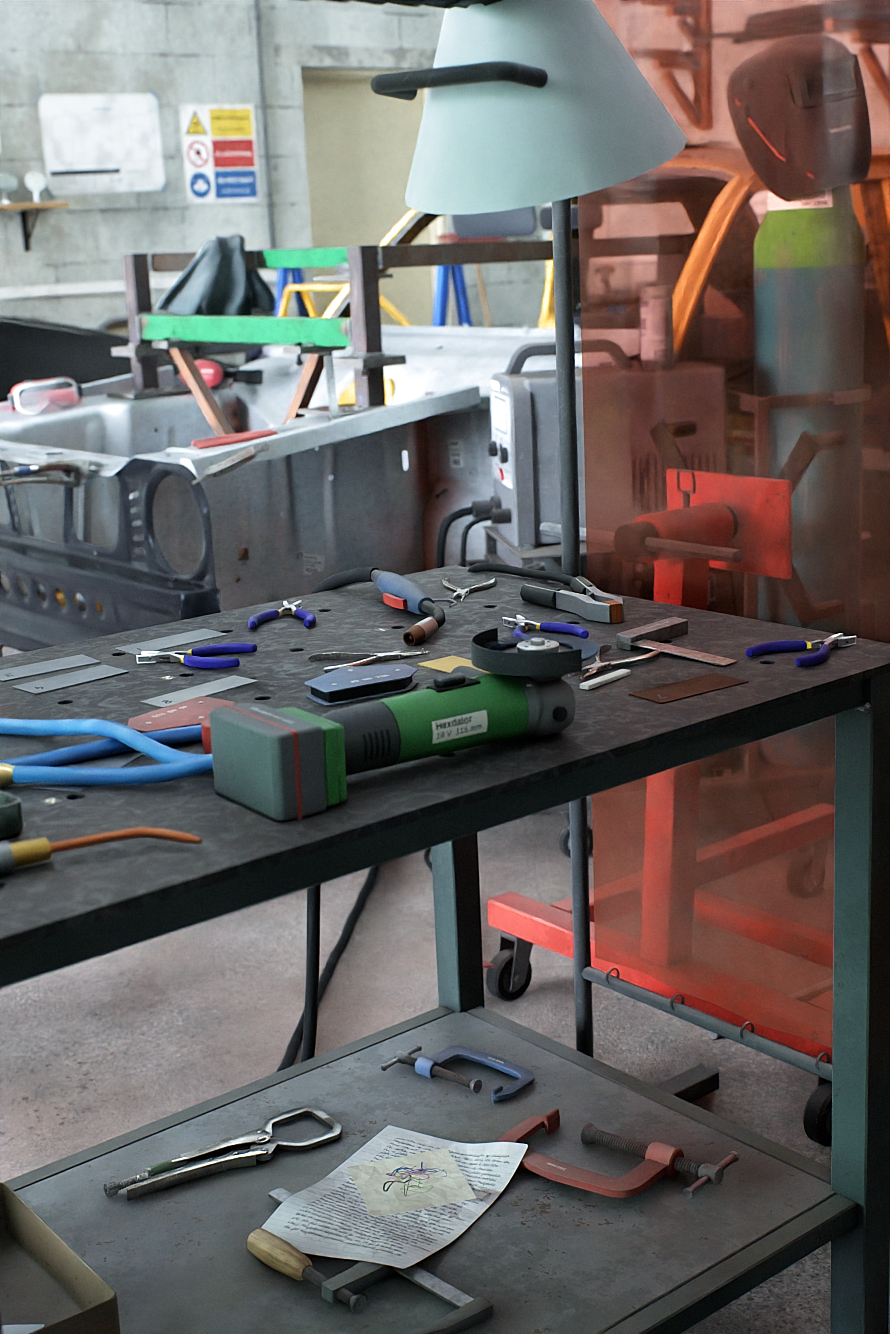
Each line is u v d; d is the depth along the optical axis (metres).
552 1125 2.215
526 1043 2.462
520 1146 2.140
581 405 3.592
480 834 3.949
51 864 1.376
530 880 3.660
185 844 1.407
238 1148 2.194
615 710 1.732
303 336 4.035
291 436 3.589
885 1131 2.027
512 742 1.642
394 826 1.454
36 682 1.941
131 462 3.609
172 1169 2.146
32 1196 2.126
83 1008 3.149
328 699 1.801
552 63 1.533
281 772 1.436
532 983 3.166
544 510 3.630
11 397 4.453
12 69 7.524
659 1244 1.967
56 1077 2.893
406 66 8.837
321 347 4.015
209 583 3.462
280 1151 2.203
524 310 9.601
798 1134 2.607
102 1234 2.038
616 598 2.129
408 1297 1.891
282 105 8.413
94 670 1.983
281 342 4.107
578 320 5.576
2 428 4.352
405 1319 1.853
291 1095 2.345
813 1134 2.545
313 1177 2.139
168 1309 1.889
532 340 4.360
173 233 8.144
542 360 4.208
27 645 3.981
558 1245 1.974
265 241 8.471
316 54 8.486
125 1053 2.967
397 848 1.493
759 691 1.777
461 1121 2.256
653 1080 2.790
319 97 8.740
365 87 8.906
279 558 3.945
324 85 8.747
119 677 1.954
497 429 3.720
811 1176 2.090
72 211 7.807
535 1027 2.992
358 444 4.084
